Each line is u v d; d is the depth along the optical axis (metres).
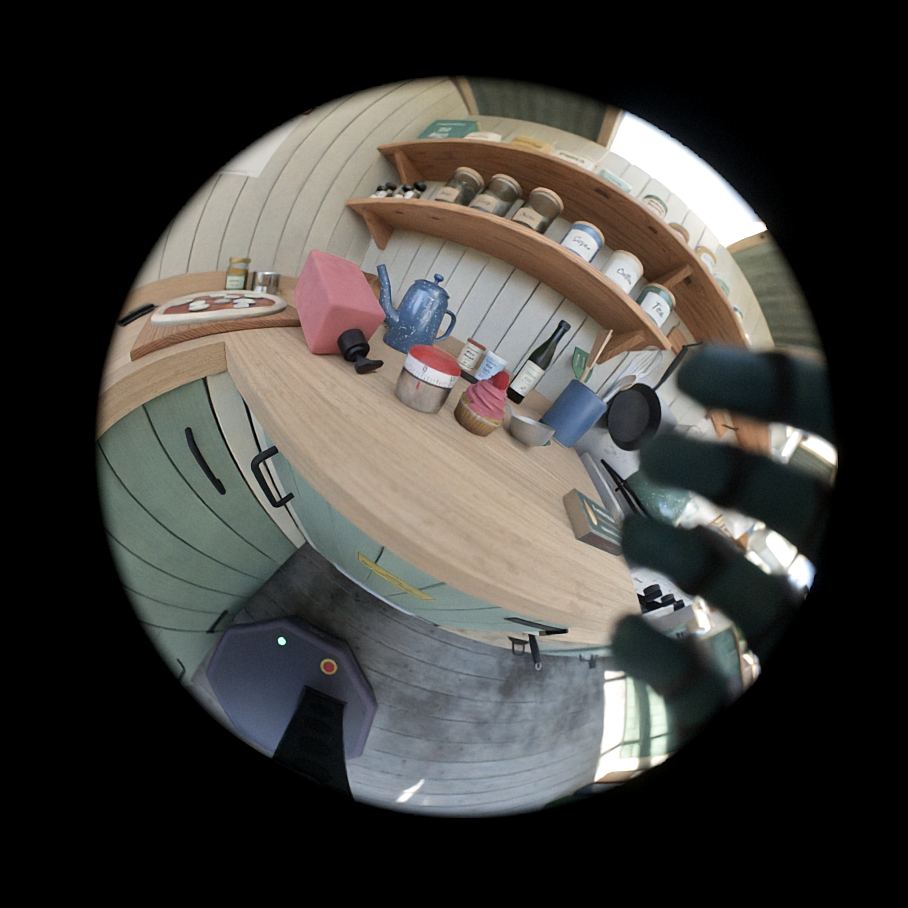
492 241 0.301
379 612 0.531
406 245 0.410
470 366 0.481
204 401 0.083
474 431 0.202
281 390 0.095
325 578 0.512
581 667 0.548
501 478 0.168
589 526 0.148
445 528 0.099
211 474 0.102
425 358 0.146
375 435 0.123
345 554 0.268
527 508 0.154
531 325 0.469
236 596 0.167
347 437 0.106
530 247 0.257
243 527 0.203
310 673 0.146
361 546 0.188
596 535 0.147
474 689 0.384
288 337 0.146
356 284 0.141
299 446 0.081
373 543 0.163
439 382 0.161
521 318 0.467
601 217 0.171
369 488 0.091
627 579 0.144
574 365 0.416
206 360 0.063
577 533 0.157
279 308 0.149
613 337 0.386
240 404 0.141
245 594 0.205
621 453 0.553
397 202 0.208
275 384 0.094
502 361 0.409
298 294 0.123
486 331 0.518
